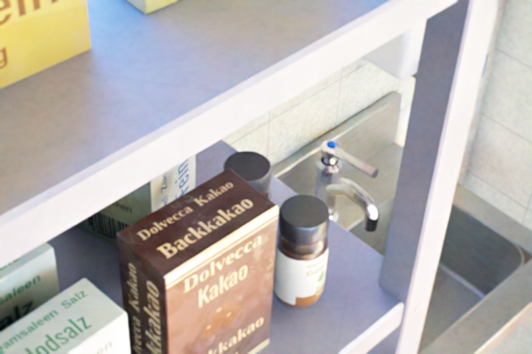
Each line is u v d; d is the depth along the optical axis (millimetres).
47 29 512
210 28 561
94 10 569
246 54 544
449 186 786
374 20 582
